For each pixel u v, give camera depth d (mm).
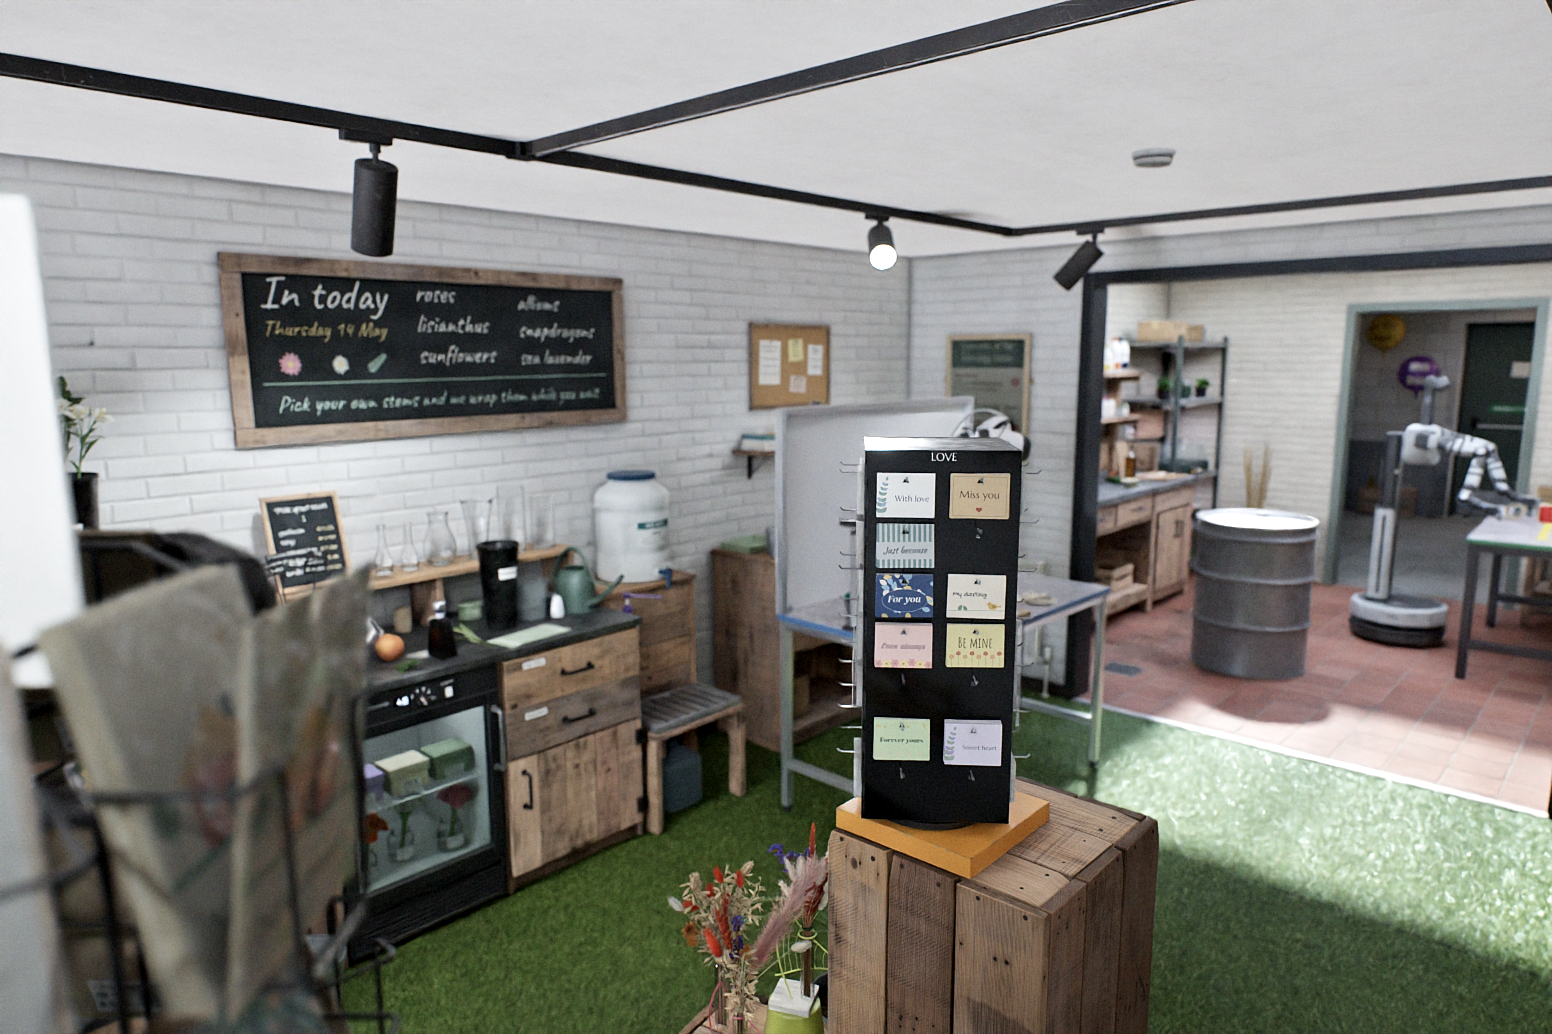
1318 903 3316
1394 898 3355
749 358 4753
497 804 3284
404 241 3457
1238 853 3660
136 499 2945
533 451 3933
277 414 3195
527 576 3977
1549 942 3081
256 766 406
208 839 440
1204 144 2602
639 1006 2803
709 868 3573
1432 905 3311
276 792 428
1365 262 4104
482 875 3284
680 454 4507
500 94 2064
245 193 3069
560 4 1535
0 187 2634
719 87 2019
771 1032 1648
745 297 4702
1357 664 5807
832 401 5258
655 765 3742
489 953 3065
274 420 3190
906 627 1301
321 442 3322
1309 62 1865
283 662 419
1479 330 10614
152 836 407
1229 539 5518
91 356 2822
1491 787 4169
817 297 5082
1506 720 4918
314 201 3221
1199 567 5764
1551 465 6743
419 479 3592
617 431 4228
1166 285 8285
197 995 416
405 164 2818
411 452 3558
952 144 2585
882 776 1354
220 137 2457
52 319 2747
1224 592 5586
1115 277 4825
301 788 453
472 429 3697
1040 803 1460
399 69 1880
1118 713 5068
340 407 3341
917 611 1303
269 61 1824
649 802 3796
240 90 2023
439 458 3641
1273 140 2556
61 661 393
